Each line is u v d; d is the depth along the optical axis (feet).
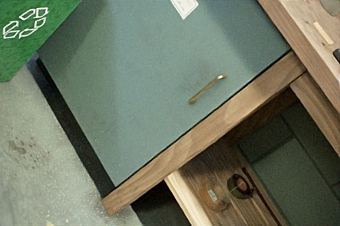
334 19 4.511
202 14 4.264
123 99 4.926
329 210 5.880
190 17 4.337
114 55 4.904
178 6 4.389
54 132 5.487
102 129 5.155
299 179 6.035
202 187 5.211
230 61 4.181
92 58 5.079
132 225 5.476
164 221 5.846
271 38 3.940
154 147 4.796
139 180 4.994
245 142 6.382
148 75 4.701
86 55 5.121
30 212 4.710
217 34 4.211
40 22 4.586
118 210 5.273
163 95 4.637
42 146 5.261
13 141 5.047
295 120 5.946
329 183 5.833
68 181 5.228
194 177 5.317
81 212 5.111
